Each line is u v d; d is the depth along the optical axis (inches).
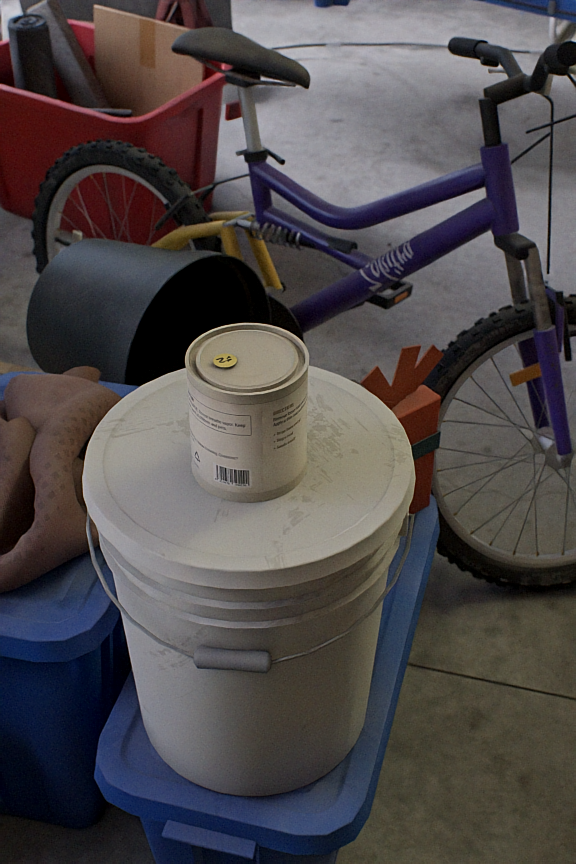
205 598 42.04
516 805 66.51
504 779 67.82
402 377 58.57
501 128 134.30
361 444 45.59
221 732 47.47
